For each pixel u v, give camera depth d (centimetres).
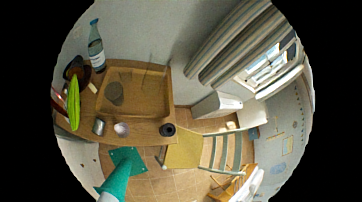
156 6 16.6
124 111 28.0
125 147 71.2
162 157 87.5
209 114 109.8
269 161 108.2
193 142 70.6
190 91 90.2
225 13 19.7
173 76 63.7
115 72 31.5
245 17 10.8
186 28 29.7
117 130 18.3
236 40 23.4
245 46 21.5
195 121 134.0
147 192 51.3
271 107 162.2
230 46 26.7
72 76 10.5
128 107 29.5
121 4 8.6
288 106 97.0
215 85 47.4
